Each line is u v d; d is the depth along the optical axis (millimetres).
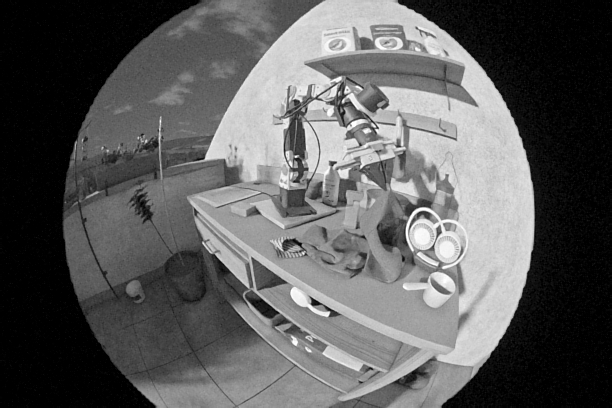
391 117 546
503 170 245
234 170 1471
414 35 252
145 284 1121
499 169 263
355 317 262
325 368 595
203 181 1474
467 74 190
